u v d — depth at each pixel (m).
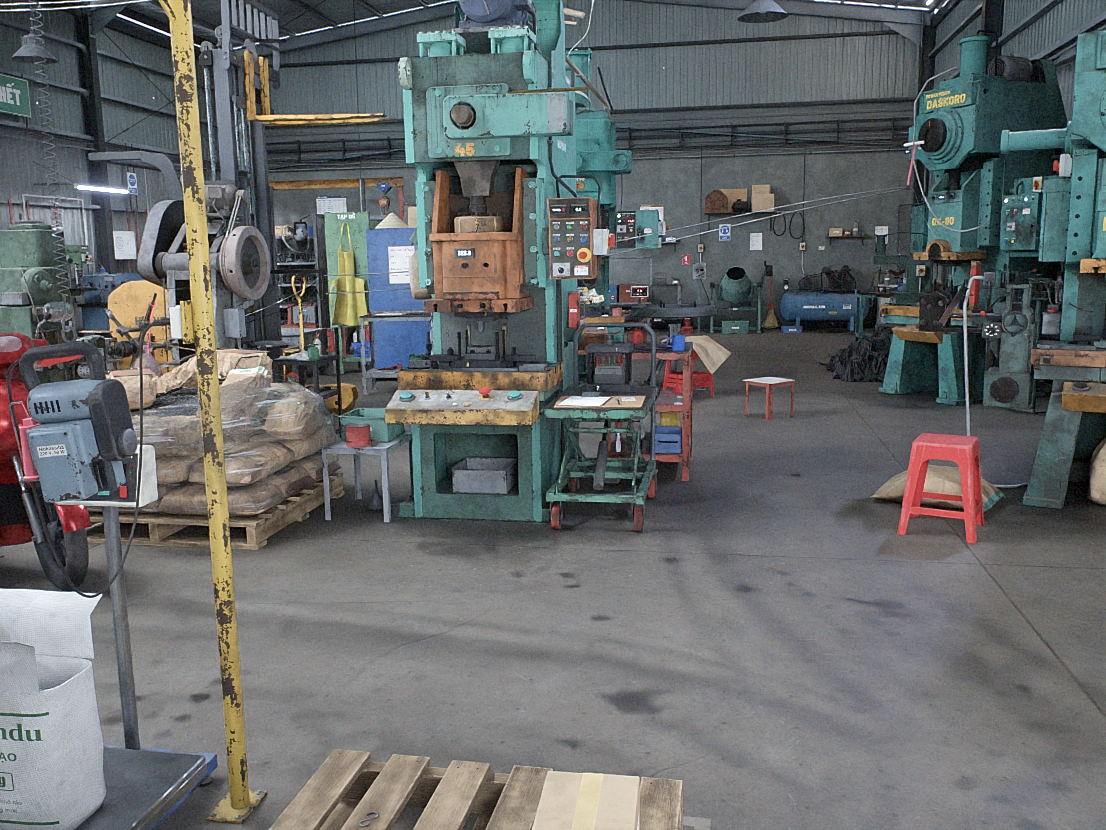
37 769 2.143
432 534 4.872
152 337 7.522
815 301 16.470
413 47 17.680
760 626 3.610
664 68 16.963
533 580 4.161
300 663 3.349
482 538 4.789
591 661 3.325
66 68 14.044
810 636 3.509
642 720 2.900
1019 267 8.784
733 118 16.875
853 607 3.785
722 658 3.332
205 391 2.275
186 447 4.578
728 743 2.756
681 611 3.773
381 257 10.588
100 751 2.282
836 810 2.419
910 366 9.304
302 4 16.366
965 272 9.205
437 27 17.542
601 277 9.543
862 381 10.166
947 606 3.779
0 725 2.140
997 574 4.138
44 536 4.063
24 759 2.141
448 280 4.976
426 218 5.139
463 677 3.216
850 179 16.629
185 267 6.512
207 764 2.572
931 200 8.945
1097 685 3.080
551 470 5.336
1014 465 6.188
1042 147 5.673
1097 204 5.208
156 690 3.158
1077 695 3.014
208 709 3.018
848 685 3.110
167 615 3.823
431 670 3.275
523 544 4.679
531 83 4.784
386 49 17.773
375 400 9.446
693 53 16.837
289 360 6.800
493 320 5.112
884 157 16.474
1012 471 6.024
